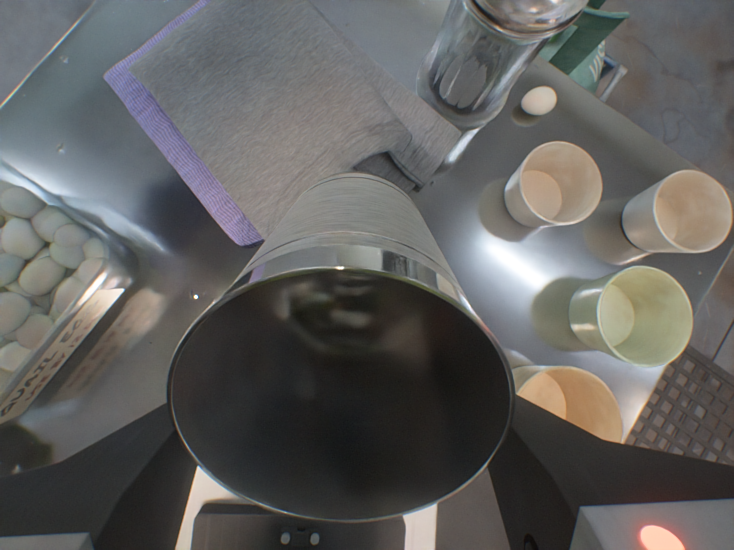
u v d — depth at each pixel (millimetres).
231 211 329
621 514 68
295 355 152
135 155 338
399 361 153
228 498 306
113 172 335
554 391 339
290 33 327
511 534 98
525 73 372
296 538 285
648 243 341
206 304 330
